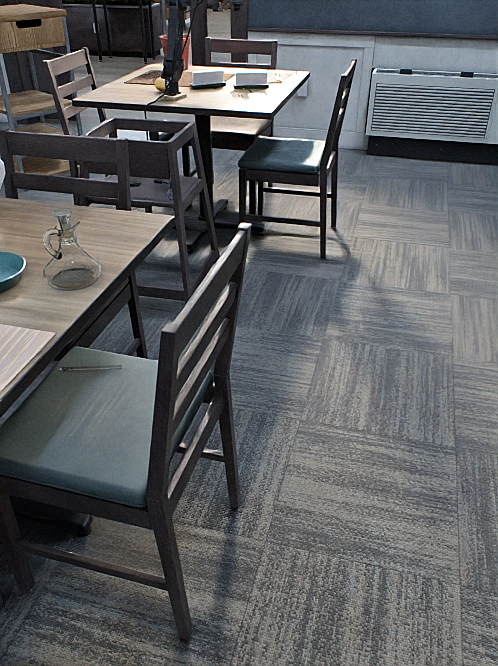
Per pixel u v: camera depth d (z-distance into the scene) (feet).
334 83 14.109
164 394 3.140
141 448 4.032
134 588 4.862
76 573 4.977
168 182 8.068
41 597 4.797
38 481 3.899
